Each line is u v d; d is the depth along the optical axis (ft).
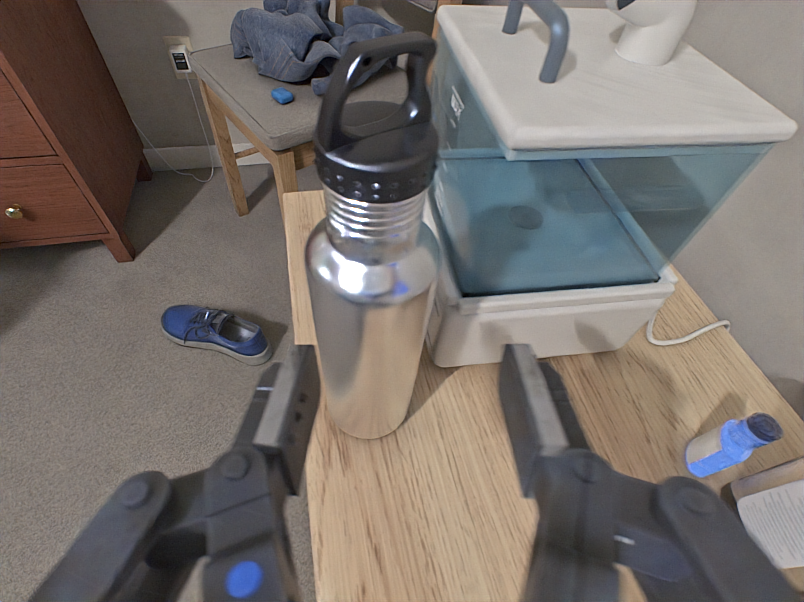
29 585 2.364
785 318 1.365
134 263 3.877
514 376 0.360
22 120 2.735
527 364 0.364
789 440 1.162
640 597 0.912
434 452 1.079
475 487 1.032
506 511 1.003
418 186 0.505
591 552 0.233
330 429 1.099
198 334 3.241
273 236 4.210
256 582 0.210
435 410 1.151
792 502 0.856
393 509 0.990
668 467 1.093
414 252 0.623
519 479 0.346
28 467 2.744
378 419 0.968
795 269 1.318
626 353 1.308
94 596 0.223
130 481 0.279
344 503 0.991
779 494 0.886
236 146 4.701
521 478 0.340
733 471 1.098
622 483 0.284
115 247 3.720
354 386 0.831
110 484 2.712
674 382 1.254
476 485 1.035
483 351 1.146
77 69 3.272
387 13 4.005
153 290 3.699
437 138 0.507
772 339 1.414
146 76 3.994
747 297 1.477
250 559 0.221
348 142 0.480
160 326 3.474
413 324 0.692
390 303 0.613
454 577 0.914
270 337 3.475
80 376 3.157
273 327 3.538
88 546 0.245
